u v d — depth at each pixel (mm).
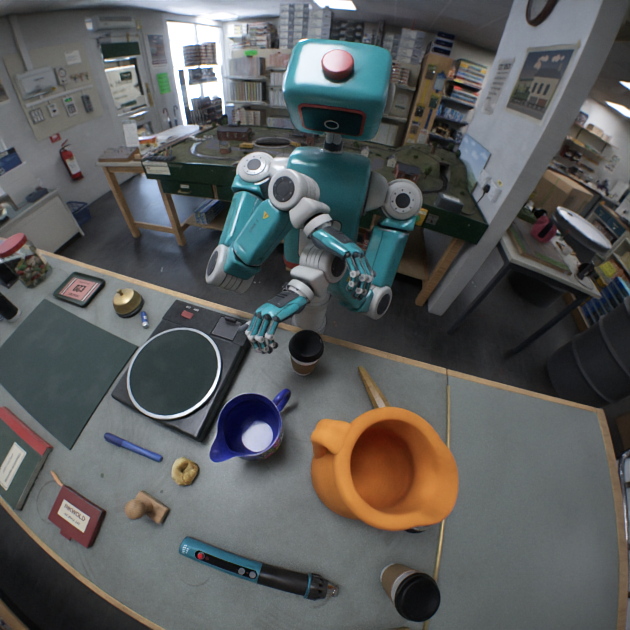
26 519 261
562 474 363
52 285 618
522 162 883
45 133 1795
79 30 1493
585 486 337
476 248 1299
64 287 608
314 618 244
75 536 261
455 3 1423
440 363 1562
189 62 3060
